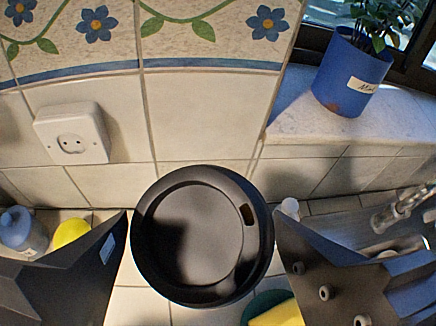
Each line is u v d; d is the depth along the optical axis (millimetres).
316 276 84
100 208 478
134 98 247
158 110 268
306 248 92
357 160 422
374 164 447
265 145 350
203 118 289
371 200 557
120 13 164
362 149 392
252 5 178
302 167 415
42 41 160
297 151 372
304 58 432
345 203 542
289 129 331
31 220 334
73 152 267
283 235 112
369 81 304
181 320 362
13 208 330
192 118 287
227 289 100
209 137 320
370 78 299
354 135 348
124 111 259
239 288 107
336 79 329
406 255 54
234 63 229
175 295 107
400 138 369
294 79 407
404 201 420
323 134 337
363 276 59
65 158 269
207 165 134
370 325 51
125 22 173
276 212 123
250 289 113
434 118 452
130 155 327
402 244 570
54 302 52
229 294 100
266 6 179
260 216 118
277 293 396
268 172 414
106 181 374
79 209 446
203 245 117
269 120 335
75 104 231
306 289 90
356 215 523
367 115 386
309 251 89
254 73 244
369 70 289
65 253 71
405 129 389
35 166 311
